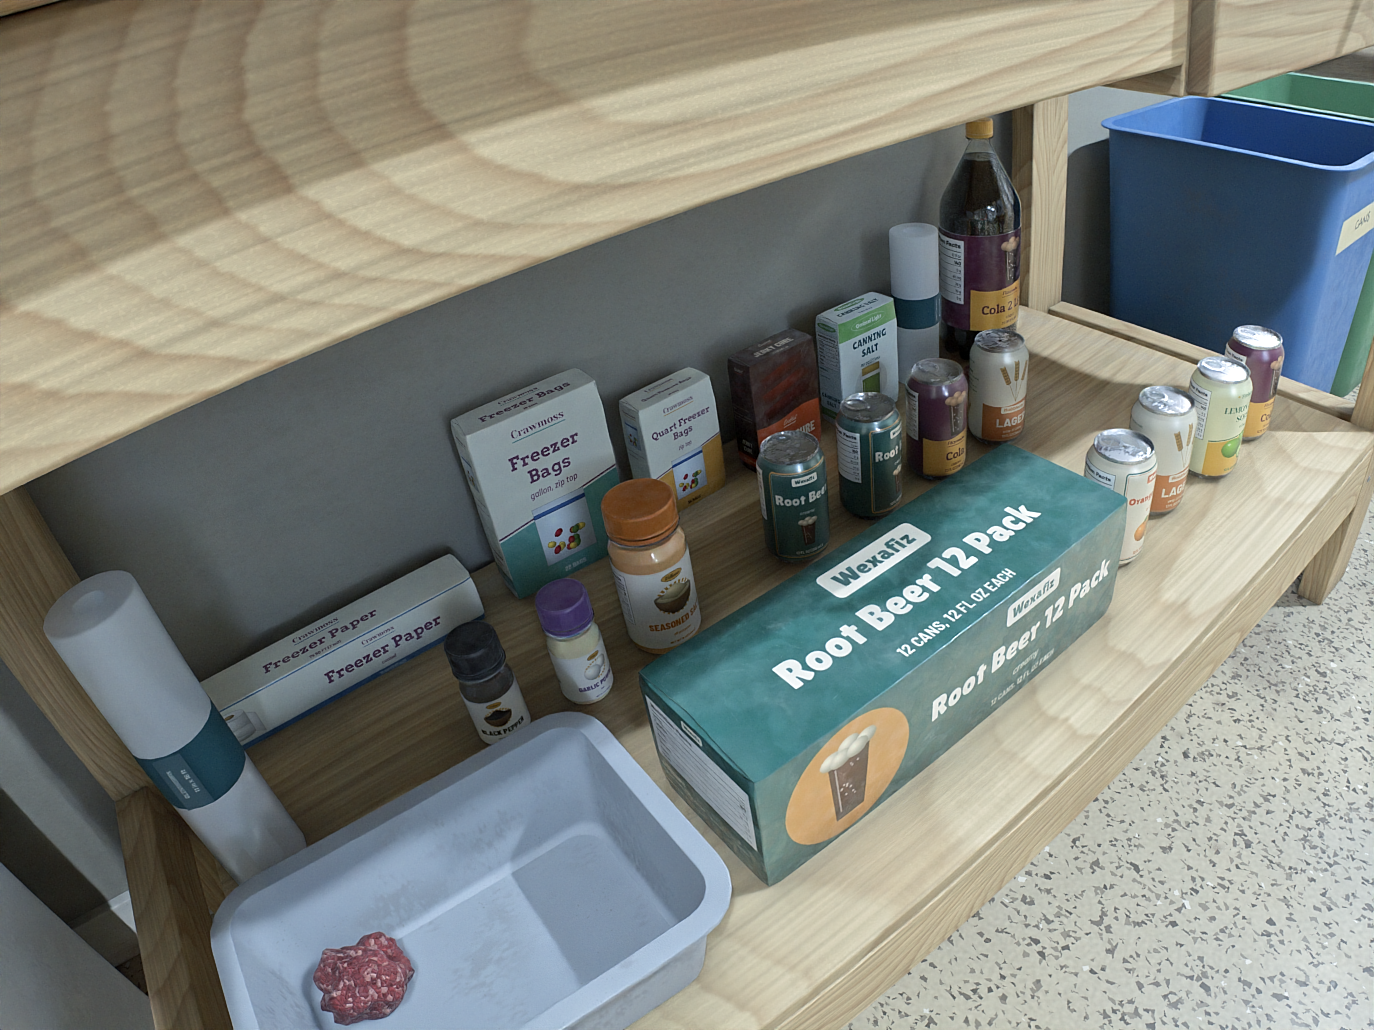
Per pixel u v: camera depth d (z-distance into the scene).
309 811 0.693
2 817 0.737
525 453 0.818
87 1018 0.633
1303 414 0.949
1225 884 0.779
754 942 0.555
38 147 0.144
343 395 0.800
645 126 0.221
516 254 0.216
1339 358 1.283
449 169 0.197
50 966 0.623
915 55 0.263
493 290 0.848
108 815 0.808
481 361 0.872
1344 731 0.890
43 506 0.669
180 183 0.163
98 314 0.163
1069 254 1.398
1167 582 0.766
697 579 0.875
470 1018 0.527
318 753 0.747
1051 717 0.668
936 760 0.654
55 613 0.494
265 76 0.164
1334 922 0.718
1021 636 0.652
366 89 0.178
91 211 0.155
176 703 0.532
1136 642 0.715
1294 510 0.814
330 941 0.559
